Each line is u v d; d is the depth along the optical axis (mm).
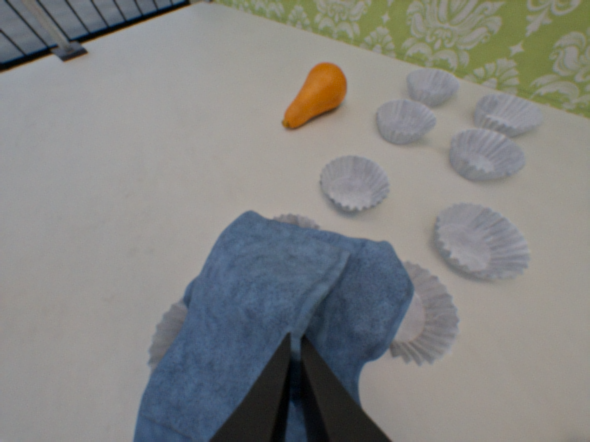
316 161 293
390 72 404
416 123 315
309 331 133
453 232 230
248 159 300
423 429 153
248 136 325
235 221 186
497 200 249
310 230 192
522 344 177
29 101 401
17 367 182
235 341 124
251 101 373
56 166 308
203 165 297
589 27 267
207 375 126
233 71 429
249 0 567
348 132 321
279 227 181
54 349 188
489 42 332
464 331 183
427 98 328
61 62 480
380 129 305
